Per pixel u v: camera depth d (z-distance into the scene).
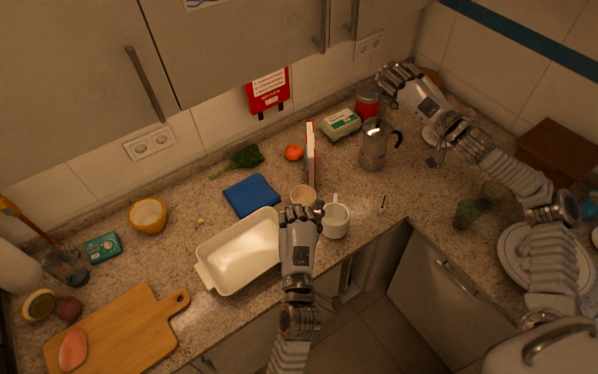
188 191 1.346
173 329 1.047
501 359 0.469
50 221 1.185
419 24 1.586
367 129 1.237
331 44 0.909
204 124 1.278
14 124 0.615
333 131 1.412
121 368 0.974
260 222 1.241
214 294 1.105
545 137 1.183
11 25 0.524
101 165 1.152
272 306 1.086
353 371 1.765
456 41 1.478
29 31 0.541
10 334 1.051
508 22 1.265
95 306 1.097
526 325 0.716
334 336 1.866
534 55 1.243
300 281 0.717
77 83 0.629
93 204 1.238
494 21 1.305
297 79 1.389
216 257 1.171
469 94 1.548
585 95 1.168
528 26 1.215
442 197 1.284
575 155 1.133
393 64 0.844
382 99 0.863
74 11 0.556
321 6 0.766
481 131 0.750
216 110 1.267
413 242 1.379
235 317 1.060
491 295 1.069
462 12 1.395
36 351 1.025
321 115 1.565
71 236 1.249
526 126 1.394
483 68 1.432
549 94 1.263
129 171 1.230
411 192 1.303
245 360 1.452
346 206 1.278
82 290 1.129
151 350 0.999
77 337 1.017
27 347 1.033
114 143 1.126
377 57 1.574
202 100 0.801
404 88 0.815
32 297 1.094
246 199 1.289
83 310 1.091
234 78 0.810
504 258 1.101
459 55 1.498
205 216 1.276
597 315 1.020
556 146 1.158
